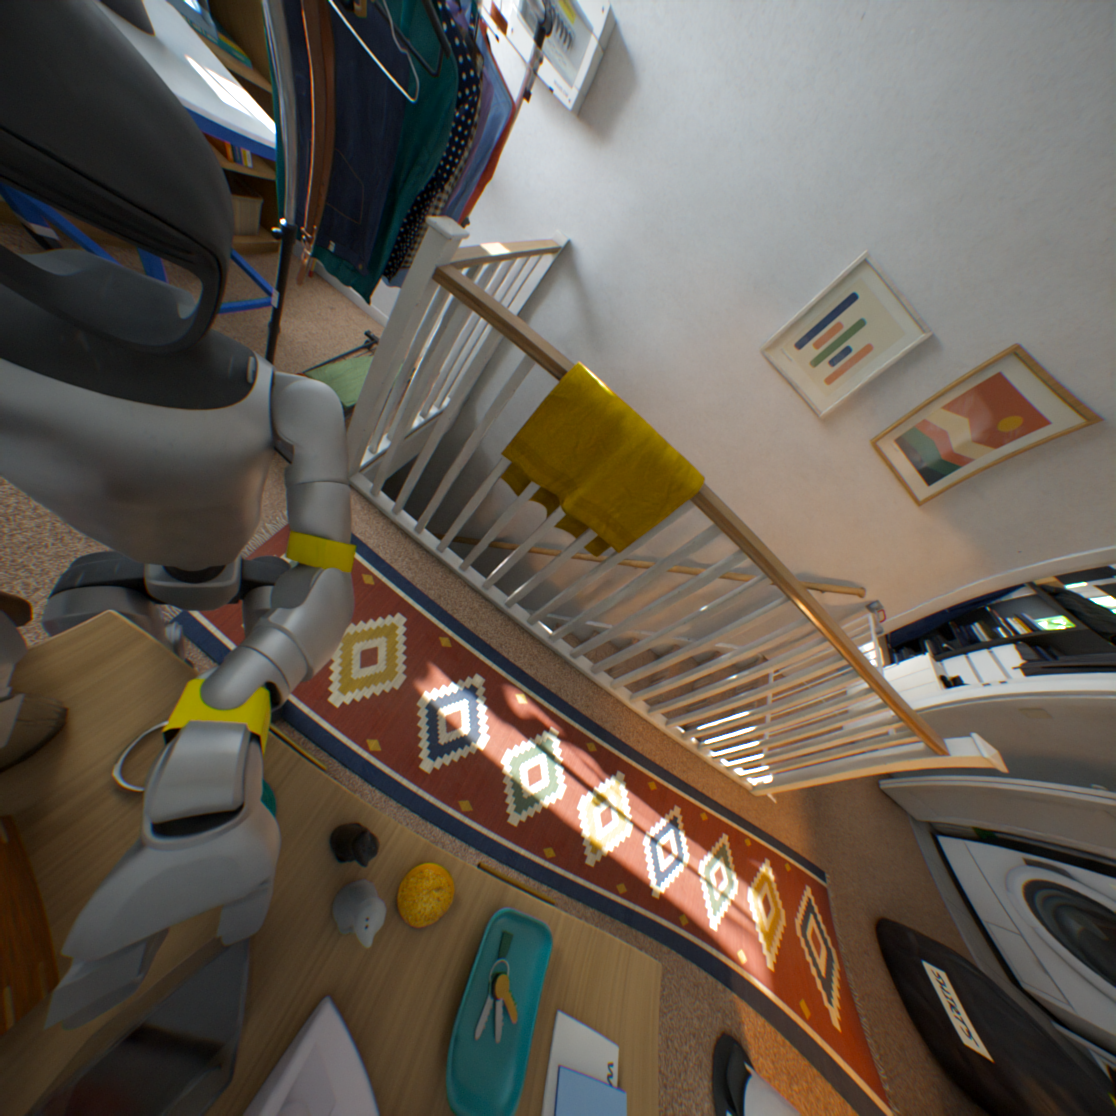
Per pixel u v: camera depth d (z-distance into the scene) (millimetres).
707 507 1164
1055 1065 1663
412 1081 403
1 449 287
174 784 211
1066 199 1167
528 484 1416
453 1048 418
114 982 265
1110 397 1354
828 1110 1417
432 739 1339
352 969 408
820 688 1429
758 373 1747
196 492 357
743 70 1194
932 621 3938
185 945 367
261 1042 368
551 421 1167
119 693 415
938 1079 1756
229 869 252
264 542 1334
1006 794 2337
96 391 279
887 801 2736
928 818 2748
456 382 2133
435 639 1537
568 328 1940
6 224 1393
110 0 1051
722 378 1823
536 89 1380
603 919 1282
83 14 196
